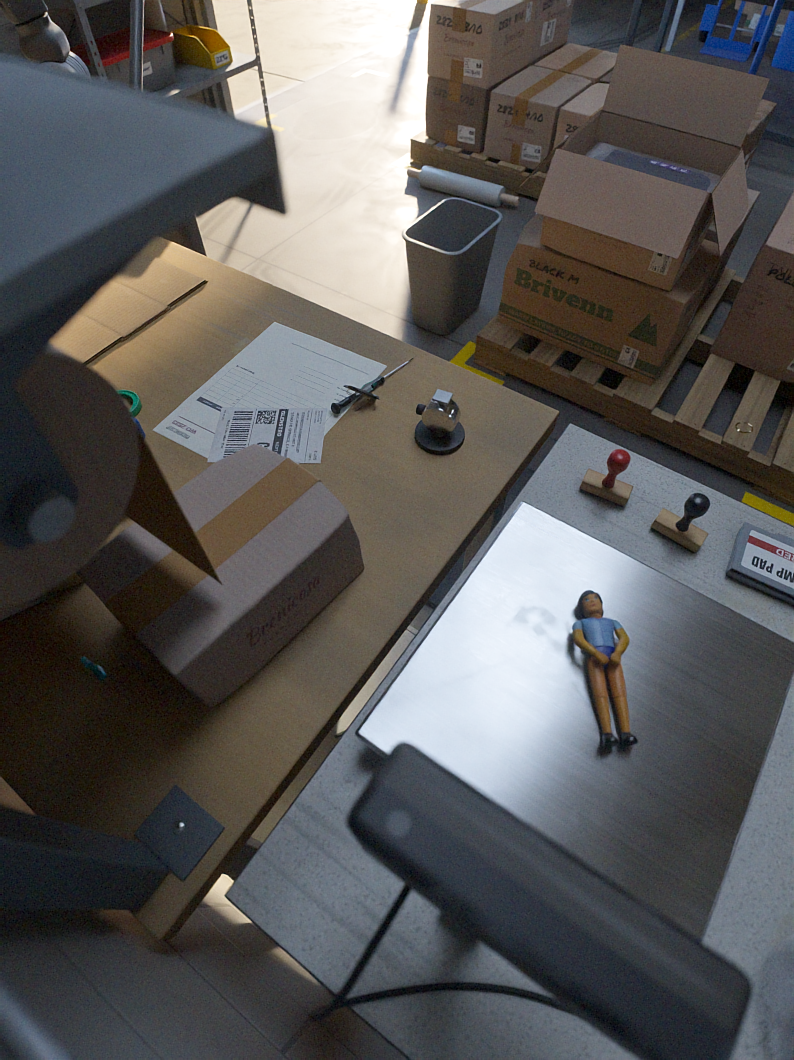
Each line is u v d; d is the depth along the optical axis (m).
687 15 4.870
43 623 0.635
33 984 0.310
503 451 0.771
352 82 3.872
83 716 0.577
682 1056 0.206
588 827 0.469
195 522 0.567
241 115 3.572
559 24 2.943
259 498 0.582
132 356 0.887
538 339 2.292
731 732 0.510
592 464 0.758
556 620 0.574
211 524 0.566
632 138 1.769
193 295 0.974
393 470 0.754
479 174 2.981
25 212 0.165
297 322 0.929
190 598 0.520
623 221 1.578
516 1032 0.435
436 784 0.263
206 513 0.573
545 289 1.928
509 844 0.248
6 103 0.215
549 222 1.772
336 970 0.459
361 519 0.711
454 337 2.300
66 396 0.286
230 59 2.737
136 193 0.169
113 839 0.446
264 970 0.697
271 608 0.545
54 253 0.155
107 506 0.345
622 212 1.571
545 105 2.600
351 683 0.596
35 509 0.268
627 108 1.718
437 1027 0.438
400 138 3.346
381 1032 0.436
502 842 0.249
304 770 1.234
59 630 0.630
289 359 0.877
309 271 2.568
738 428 1.844
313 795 0.536
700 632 0.565
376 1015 0.442
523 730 0.514
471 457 0.766
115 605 0.514
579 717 0.520
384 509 0.719
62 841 0.350
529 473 1.895
